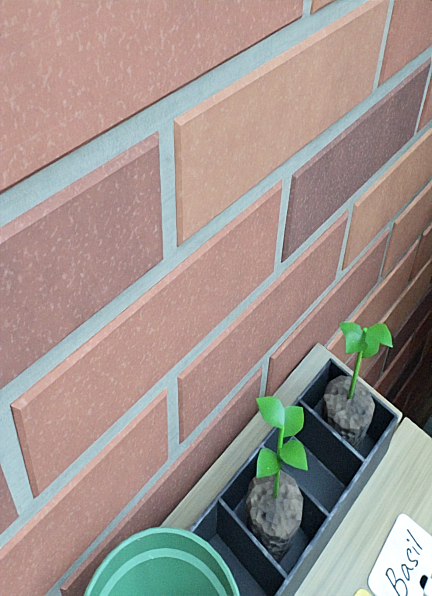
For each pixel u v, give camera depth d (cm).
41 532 31.5
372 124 45.0
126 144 25.1
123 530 39.3
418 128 54.5
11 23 18.5
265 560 37.5
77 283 25.8
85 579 37.8
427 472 46.1
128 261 28.0
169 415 38.4
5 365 24.4
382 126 46.7
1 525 28.5
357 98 40.9
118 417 33.0
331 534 41.7
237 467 45.8
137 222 27.4
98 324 28.6
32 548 31.5
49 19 19.5
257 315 42.3
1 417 25.8
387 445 45.7
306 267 45.9
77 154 23.2
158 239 29.2
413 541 42.3
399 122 49.3
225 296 37.2
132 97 23.9
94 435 31.8
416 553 41.7
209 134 29.1
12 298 23.1
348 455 42.9
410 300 80.6
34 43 19.4
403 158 54.3
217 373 41.0
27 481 29.2
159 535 33.3
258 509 38.3
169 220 29.8
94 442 32.6
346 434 43.6
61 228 23.7
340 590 40.1
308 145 38.5
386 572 40.8
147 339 32.1
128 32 22.4
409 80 47.4
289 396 50.3
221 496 39.8
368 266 58.9
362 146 45.1
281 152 35.5
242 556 40.1
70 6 19.9
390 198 55.6
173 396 37.8
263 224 37.4
